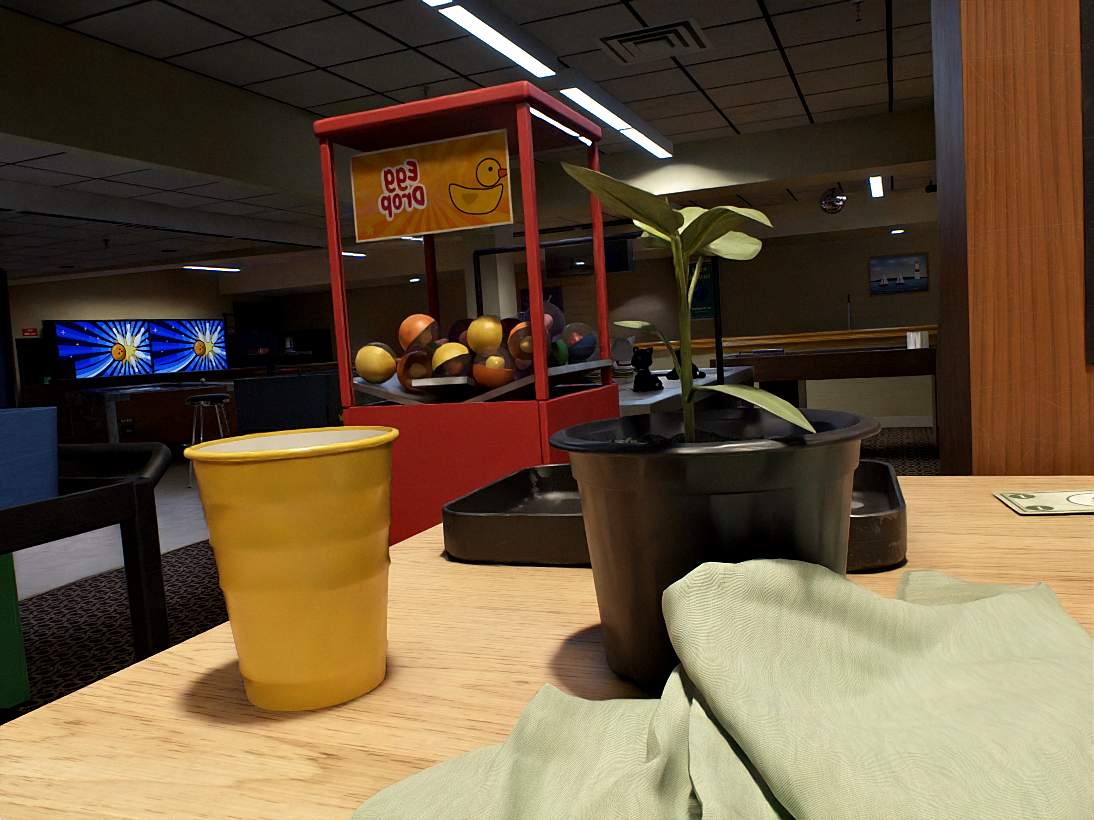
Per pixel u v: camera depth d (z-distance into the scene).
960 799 0.177
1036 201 0.654
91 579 4.183
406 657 0.351
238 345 15.673
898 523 0.426
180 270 14.891
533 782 0.225
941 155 0.962
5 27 3.835
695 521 0.275
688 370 0.319
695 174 7.599
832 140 7.146
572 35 4.688
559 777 0.232
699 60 5.276
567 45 4.845
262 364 15.513
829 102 6.508
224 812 0.240
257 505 0.290
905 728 0.220
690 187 7.628
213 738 0.287
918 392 7.738
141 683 0.341
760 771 0.206
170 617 3.474
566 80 5.273
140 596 1.105
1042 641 0.290
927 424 7.734
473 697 0.307
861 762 0.195
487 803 0.202
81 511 1.020
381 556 0.319
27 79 3.930
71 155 4.947
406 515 0.992
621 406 2.828
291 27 4.309
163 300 14.524
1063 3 0.634
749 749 0.209
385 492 0.319
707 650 0.240
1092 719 0.208
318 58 4.778
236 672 0.347
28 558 4.747
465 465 0.956
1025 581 0.394
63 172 5.359
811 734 0.207
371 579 0.314
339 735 0.284
